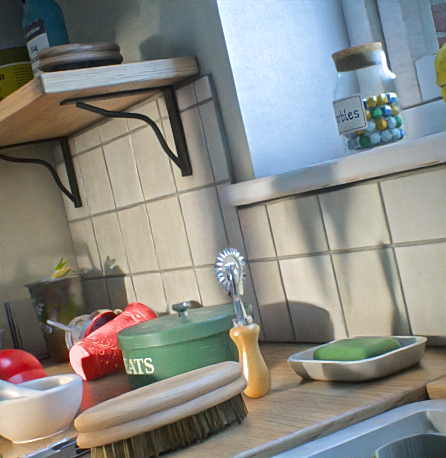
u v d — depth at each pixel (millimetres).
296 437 706
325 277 1032
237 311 858
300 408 781
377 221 939
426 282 897
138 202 1385
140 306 1220
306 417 746
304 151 1164
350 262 989
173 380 765
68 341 1296
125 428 701
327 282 1030
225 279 850
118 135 1395
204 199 1220
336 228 997
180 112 1232
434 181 861
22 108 1146
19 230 1589
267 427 741
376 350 840
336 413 738
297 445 706
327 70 1193
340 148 1193
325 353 876
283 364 995
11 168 1591
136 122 1337
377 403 748
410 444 592
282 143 1148
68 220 1628
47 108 1192
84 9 1426
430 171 863
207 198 1213
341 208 983
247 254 1157
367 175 905
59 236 1624
